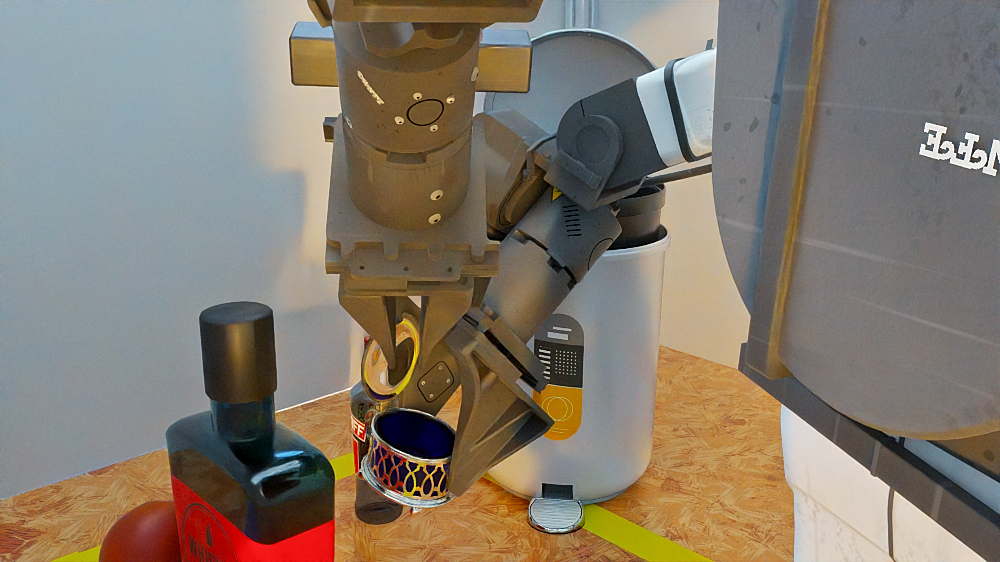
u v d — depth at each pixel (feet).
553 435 2.542
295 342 3.246
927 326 0.340
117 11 2.609
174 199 2.835
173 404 2.971
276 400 3.240
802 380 0.404
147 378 2.891
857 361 0.373
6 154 2.485
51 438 2.721
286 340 3.219
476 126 1.583
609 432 2.559
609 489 2.617
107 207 2.699
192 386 3.004
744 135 0.422
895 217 0.348
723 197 0.440
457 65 1.182
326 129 1.546
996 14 0.302
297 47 1.577
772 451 2.993
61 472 2.762
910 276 0.345
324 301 3.297
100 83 2.616
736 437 3.089
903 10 0.335
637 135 1.852
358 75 1.185
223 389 1.834
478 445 1.993
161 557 2.143
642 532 2.520
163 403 2.946
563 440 2.543
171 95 2.764
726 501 2.685
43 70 2.506
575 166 1.894
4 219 2.514
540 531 2.518
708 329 3.742
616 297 2.453
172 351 2.931
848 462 0.440
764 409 3.308
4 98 2.454
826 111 0.375
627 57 2.720
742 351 0.498
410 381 2.143
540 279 1.996
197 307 2.961
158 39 2.704
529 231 2.025
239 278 3.044
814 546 0.495
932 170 0.331
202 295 2.964
